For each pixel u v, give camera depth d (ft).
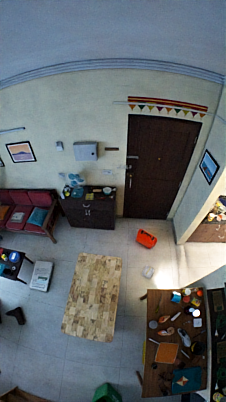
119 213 10.274
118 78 4.235
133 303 6.904
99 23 0.673
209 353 3.259
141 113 5.183
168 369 3.182
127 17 0.561
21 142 6.460
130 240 9.400
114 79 4.275
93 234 9.762
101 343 5.594
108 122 5.624
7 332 5.517
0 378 3.638
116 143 6.353
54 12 0.411
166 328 4.217
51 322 6.207
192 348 3.511
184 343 3.669
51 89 4.605
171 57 2.309
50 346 5.357
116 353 5.243
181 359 3.360
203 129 5.212
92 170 7.666
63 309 6.707
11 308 6.465
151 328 4.277
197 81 3.822
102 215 8.572
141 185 8.134
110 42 1.359
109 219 8.806
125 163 7.139
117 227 10.071
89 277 5.207
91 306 4.512
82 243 9.341
